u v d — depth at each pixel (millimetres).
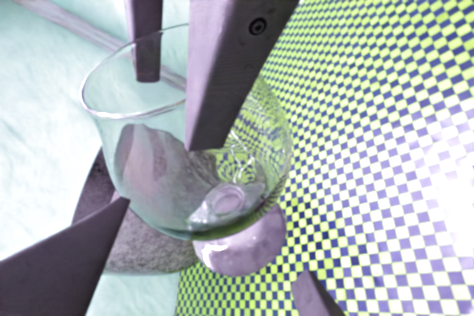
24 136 736
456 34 460
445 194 397
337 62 648
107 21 932
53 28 898
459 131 410
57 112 810
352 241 479
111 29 959
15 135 724
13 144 713
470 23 449
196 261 518
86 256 70
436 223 394
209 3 64
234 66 71
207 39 68
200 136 91
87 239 75
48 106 799
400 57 526
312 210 564
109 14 910
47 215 710
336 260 490
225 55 67
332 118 604
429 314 366
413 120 467
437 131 433
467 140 398
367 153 512
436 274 375
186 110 89
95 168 625
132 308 757
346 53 636
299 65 755
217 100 80
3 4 824
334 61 657
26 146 730
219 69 70
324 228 529
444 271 369
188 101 86
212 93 77
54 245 68
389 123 499
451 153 408
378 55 566
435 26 493
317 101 657
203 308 727
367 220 471
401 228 426
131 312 753
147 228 421
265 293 586
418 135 453
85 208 609
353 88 587
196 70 77
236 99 83
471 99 412
